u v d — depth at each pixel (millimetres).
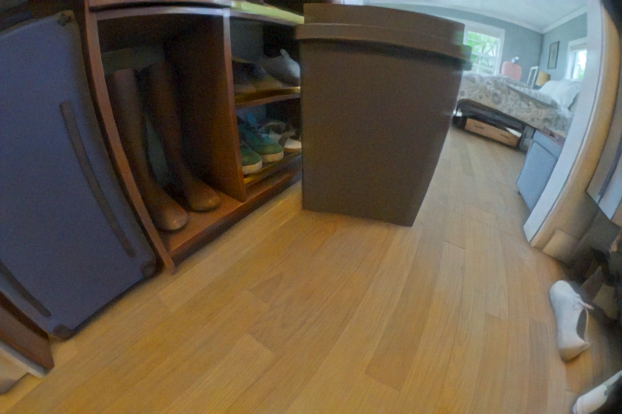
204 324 417
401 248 610
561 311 300
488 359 302
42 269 245
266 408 284
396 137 534
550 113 1190
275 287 509
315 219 727
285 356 370
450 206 791
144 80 459
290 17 517
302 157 653
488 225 682
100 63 228
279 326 425
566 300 297
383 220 703
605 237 292
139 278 463
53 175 241
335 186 679
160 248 466
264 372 342
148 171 564
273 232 673
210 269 547
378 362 351
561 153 441
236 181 628
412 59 407
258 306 464
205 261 569
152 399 264
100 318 379
